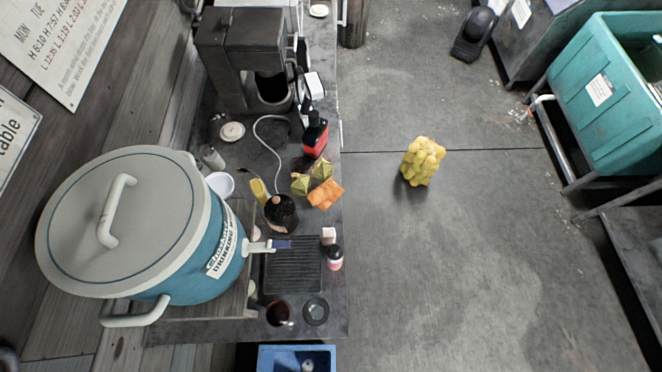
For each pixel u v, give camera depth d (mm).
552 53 2207
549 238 1983
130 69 803
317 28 1570
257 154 1206
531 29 2182
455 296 1810
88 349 640
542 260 1915
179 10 1085
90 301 649
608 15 1819
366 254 1922
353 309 1771
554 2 1954
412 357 1660
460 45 2644
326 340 1695
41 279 540
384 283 1841
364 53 2789
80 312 622
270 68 1062
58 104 584
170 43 1015
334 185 1115
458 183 2166
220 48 988
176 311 753
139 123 835
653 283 1615
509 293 1821
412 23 2997
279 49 996
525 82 2636
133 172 554
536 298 1809
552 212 2068
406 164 2044
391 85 2605
